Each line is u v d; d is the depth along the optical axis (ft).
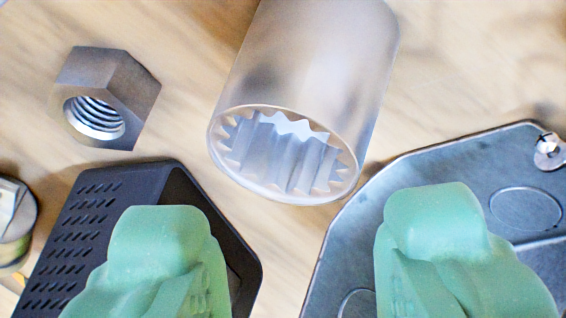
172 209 0.611
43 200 1.406
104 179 1.257
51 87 1.207
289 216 1.277
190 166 1.253
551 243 1.156
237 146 0.957
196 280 0.589
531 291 0.551
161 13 1.061
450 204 0.591
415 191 0.605
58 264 1.195
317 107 0.874
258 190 0.971
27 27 1.136
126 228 0.600
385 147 1.128
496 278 0.565
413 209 0.591
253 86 0.888
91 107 1.172
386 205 0.615
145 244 0.592
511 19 0.941
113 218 1.203
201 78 1.123
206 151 1.221
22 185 1.374
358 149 0.896
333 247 1.122
